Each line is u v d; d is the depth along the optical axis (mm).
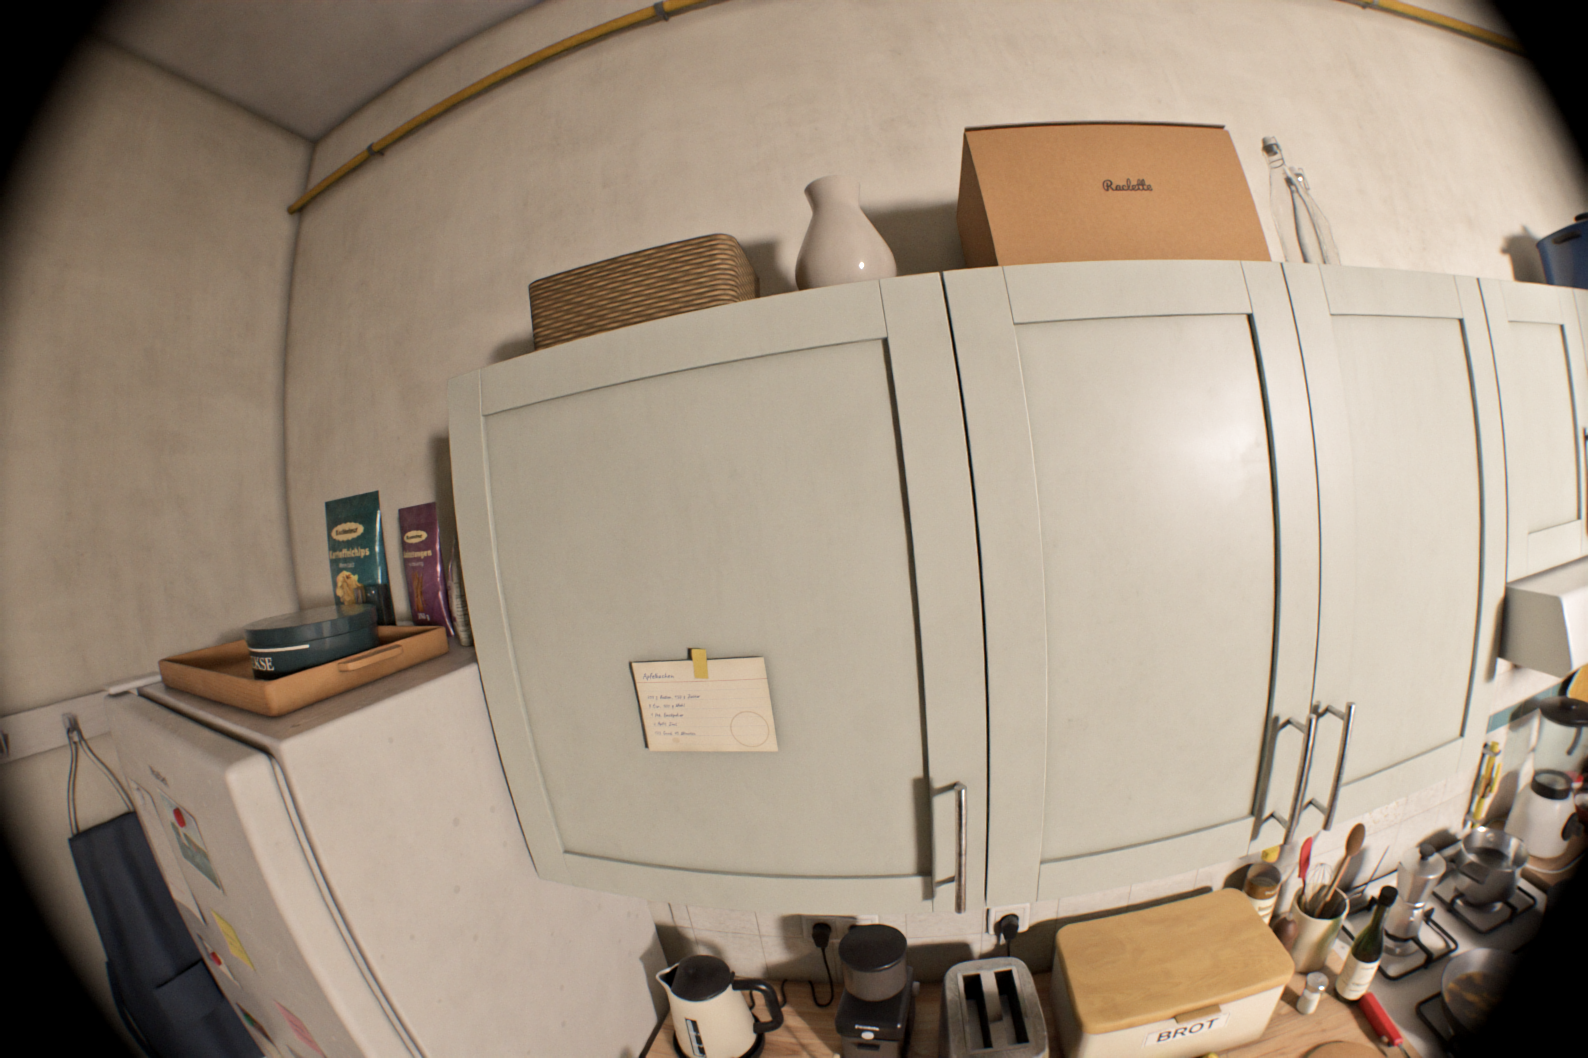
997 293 495
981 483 507
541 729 620
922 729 534
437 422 1033
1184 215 489
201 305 869
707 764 579
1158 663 485
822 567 546
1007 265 543
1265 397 447
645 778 595
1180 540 477
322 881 345
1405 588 412
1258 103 684
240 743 359
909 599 532
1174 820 482
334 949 317
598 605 594
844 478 538
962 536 512
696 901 585
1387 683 418
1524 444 344
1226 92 698
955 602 516
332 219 1114
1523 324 336
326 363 1116
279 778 339
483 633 620
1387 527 417
